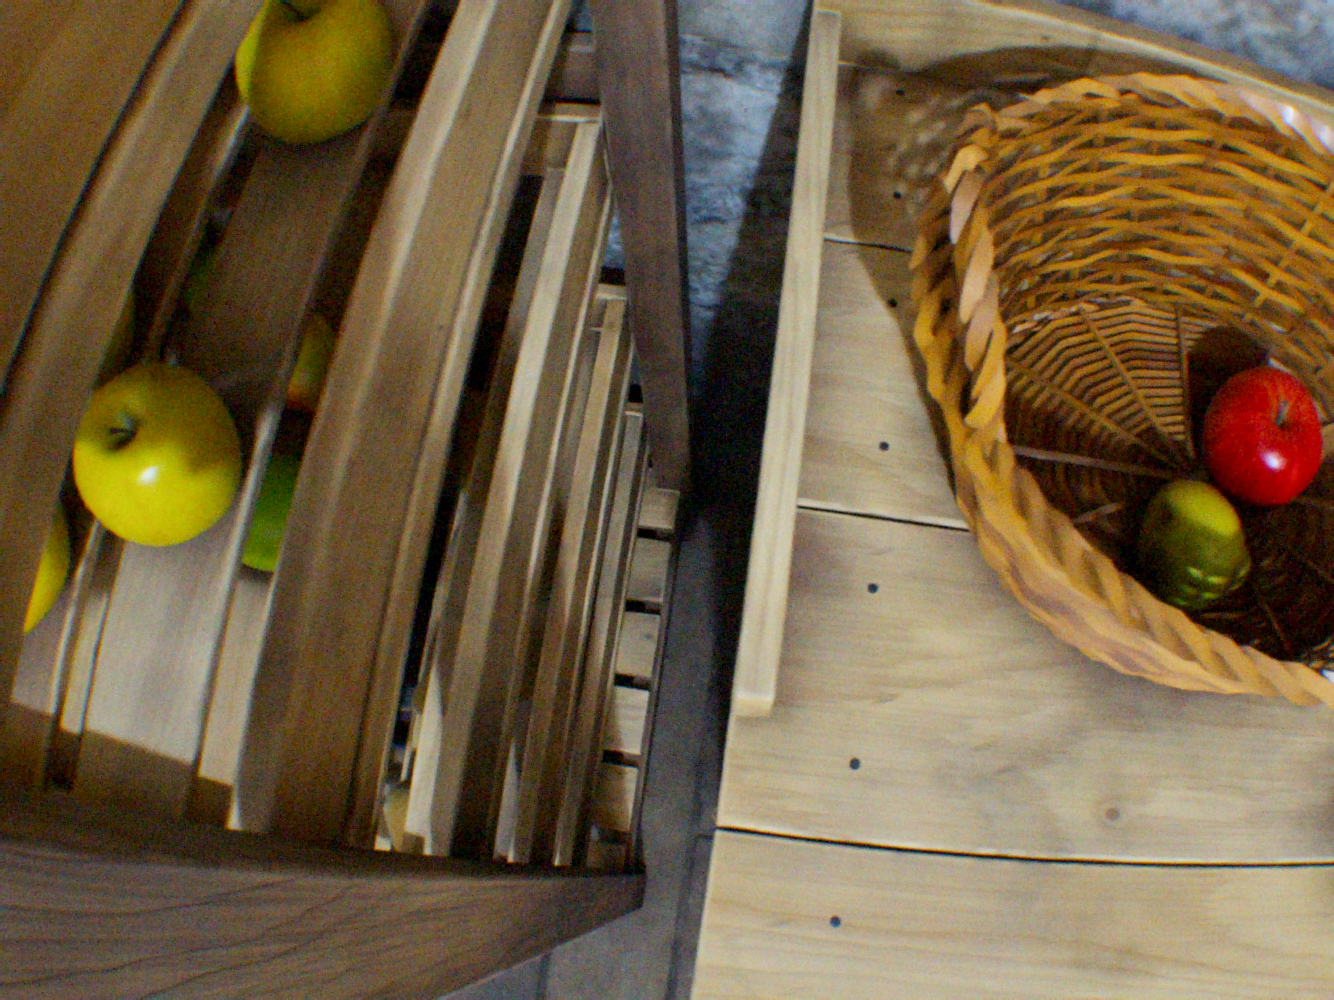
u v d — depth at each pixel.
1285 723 0.438
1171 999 0.397
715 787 1.264
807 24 0.583
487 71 0.376
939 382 0.342
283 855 0.194
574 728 0.979
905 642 0.458
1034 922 0.414
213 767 0.535
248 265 0.389
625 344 0.850
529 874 0.445
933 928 0.415
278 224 0.395
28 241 0.136
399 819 0.688
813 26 0.527
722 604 1.343
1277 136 0.395
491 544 0.523
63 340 0.149
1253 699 0.443
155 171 0.169
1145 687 0.448
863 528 0.476
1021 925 0.414
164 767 0.320
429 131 0.343
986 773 0.437
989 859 0.425
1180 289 0.498
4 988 0.086
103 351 0.163
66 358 0.151
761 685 0.408
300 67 0.356
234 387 0.370
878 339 0.509
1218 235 0.459
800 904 0.420
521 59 0.419
